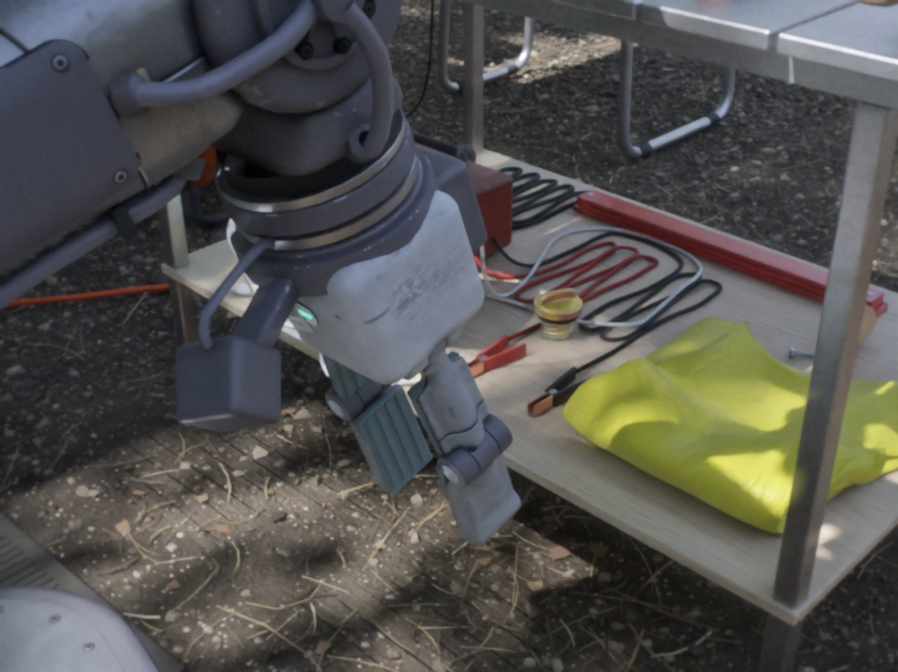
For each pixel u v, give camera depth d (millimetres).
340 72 324
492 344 1228
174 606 1208
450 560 1269
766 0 779
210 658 1145
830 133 2386
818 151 2299
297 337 407
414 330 379
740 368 1173
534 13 871
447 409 411
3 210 278
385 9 327
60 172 285
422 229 368
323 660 1143
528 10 874
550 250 1453
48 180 283
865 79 705
